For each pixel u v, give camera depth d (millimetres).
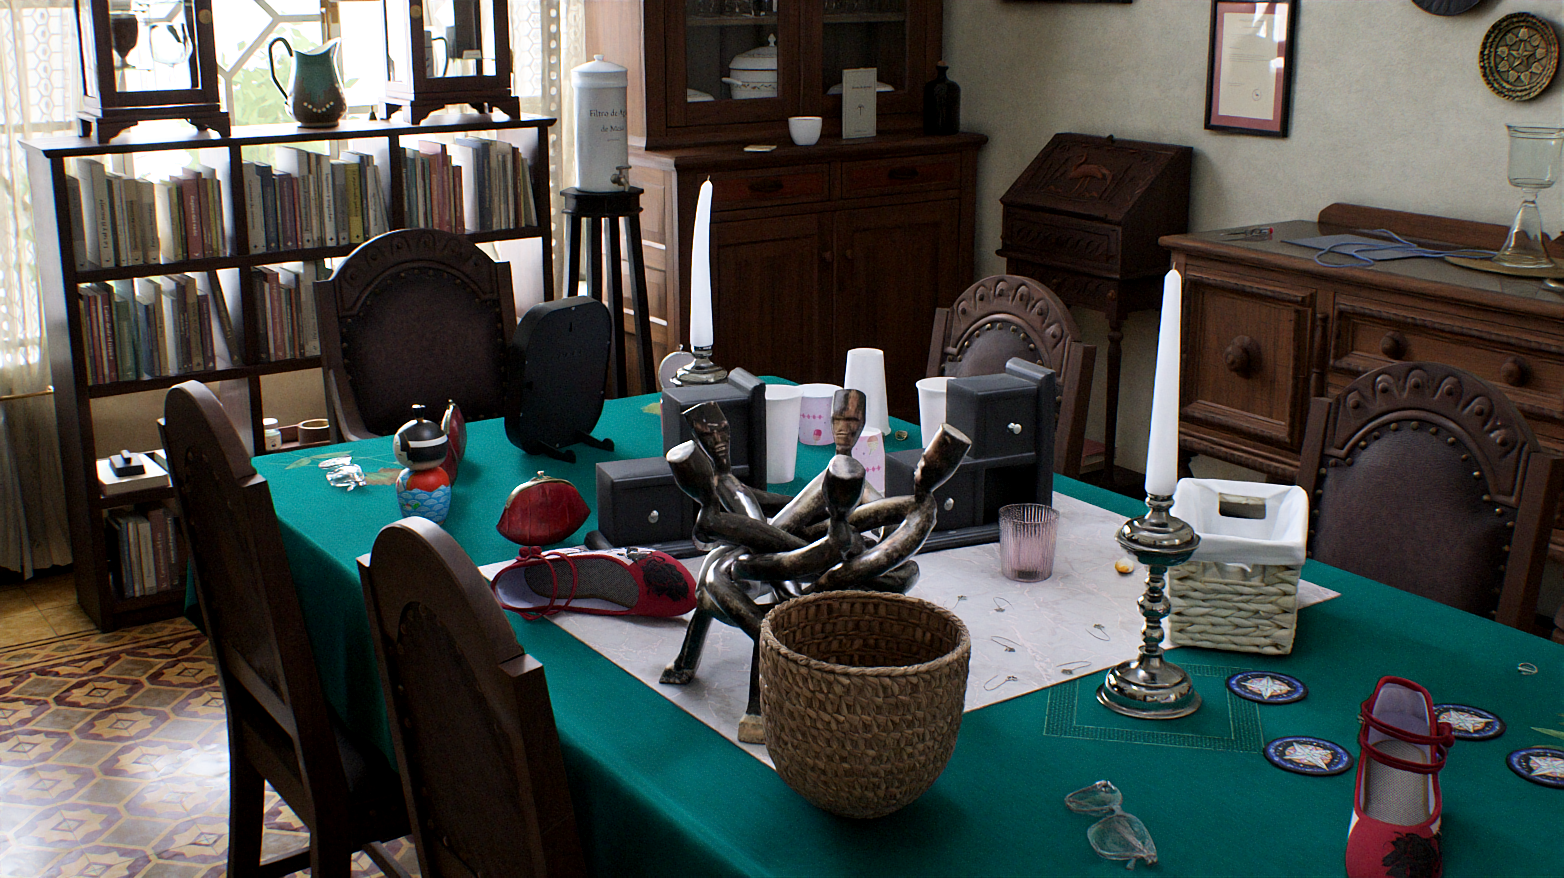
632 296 4672
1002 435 2390
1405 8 3957
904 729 1547
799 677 1547
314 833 2323
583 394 2876
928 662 1545
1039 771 1733
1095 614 2139
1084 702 1894
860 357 2909
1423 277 3495
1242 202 4441
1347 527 2495
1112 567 2303
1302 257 3725
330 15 4751
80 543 4123
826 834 1609
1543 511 2264
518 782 1678
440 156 4309
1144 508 2552
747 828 1620
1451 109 3899
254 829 2651
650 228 4795
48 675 3828
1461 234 3877
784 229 4869
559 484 2389
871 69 5057
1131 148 4607
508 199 4432
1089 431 5042
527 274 4590
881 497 1962
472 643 1658
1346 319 3617
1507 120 3788
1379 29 4023
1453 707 1871
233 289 4119
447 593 1677
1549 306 3213
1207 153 4513
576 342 2815
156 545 4110
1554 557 3280
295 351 4200
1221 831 1613
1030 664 1989
